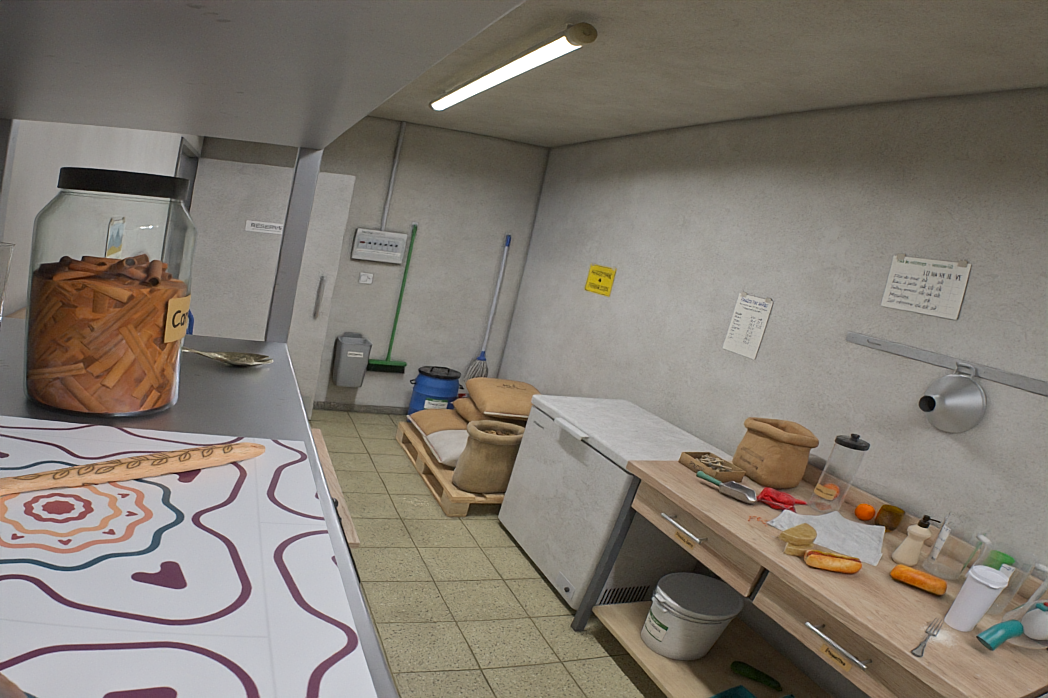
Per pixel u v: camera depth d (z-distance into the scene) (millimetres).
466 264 4665
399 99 3512
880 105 1872
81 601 263
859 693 1572
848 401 1947
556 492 2645
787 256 2313
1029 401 1323
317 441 1692
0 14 270
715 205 2766
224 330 4153
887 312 1836
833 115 2089
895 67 1514
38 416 489
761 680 1709
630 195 3474
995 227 1466
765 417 2321
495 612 2324
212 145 4094
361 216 4423
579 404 2914
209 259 4012
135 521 350
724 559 1606
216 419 555
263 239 4045
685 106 2595
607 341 3542
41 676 207
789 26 1448
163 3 251
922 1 1079
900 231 1804
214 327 4135
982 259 1507
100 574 289
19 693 122
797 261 2259
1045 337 1300
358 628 281
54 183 1149
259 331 4201
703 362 2738
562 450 2663
